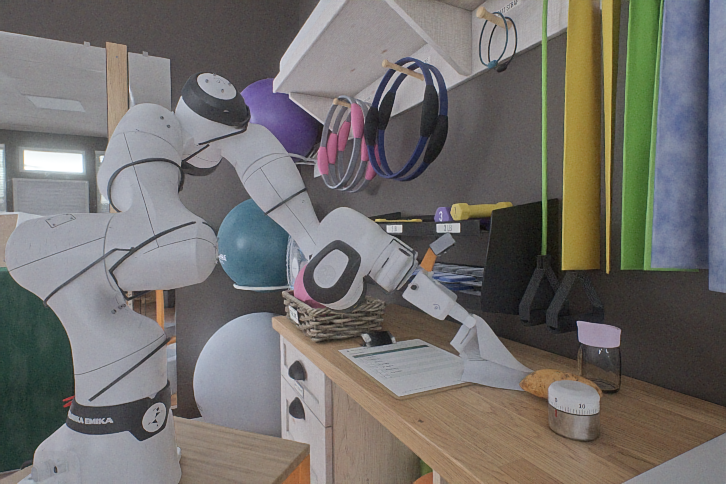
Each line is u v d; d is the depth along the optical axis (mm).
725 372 622
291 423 1211
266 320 1991
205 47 2265
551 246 871
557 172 881
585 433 512
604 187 787
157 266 518
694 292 656
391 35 1220
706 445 500
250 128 774
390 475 999
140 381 524
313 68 1462
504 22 915
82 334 500
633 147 614
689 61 570
